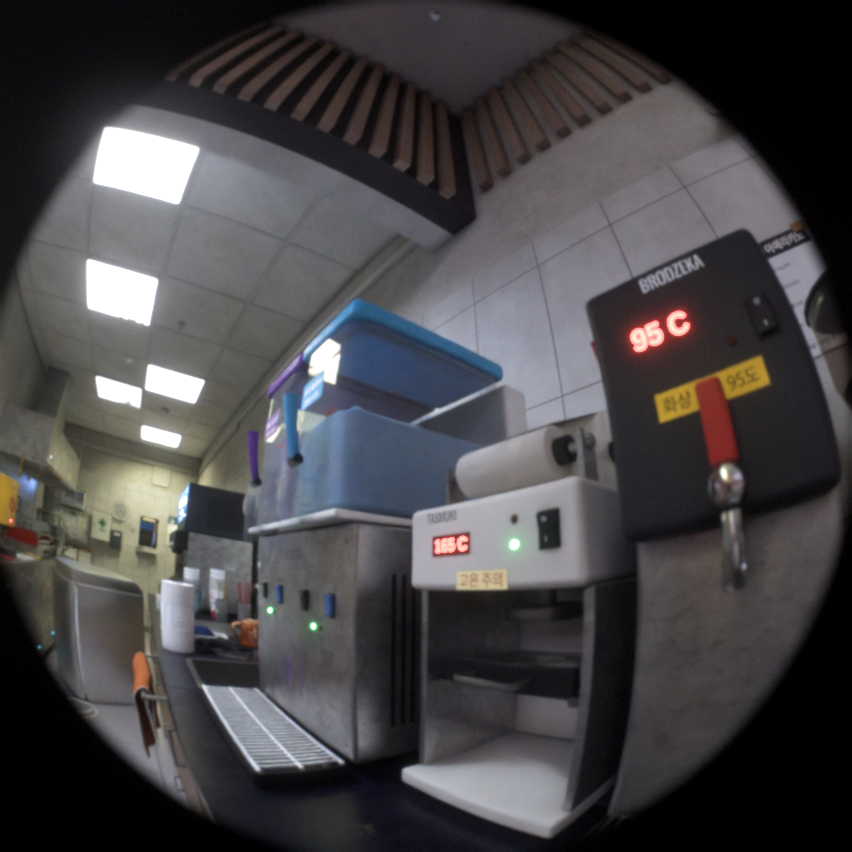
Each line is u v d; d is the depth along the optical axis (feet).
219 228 5.300
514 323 3.433
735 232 0.711
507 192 3.900
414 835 0.807
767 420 0.625
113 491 14.237
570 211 3.113
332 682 1.558
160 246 5.384
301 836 0.716
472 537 1.373
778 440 0.594
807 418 0.532
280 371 8.657
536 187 3.535
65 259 4.856
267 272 6.457
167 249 5.496
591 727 0.882
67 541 11.890
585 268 2.896
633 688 0.842
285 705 1.906
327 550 1.832
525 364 3.235
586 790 0.804
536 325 3.221
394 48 3.835
